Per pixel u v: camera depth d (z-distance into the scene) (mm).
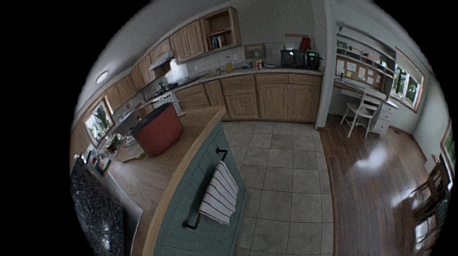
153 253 175
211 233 532
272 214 1055
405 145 1391
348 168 1280
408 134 1604
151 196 240
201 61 1677
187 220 370
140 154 366
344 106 1951
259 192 1219
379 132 1565
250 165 1462
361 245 678
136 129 319
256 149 1632
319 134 1737
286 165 1413
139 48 728
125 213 187
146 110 2014
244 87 1561
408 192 798
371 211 871
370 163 1274
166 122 329
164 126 325
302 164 1400
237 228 923
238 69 1641
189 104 1872
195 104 1866
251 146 1680
